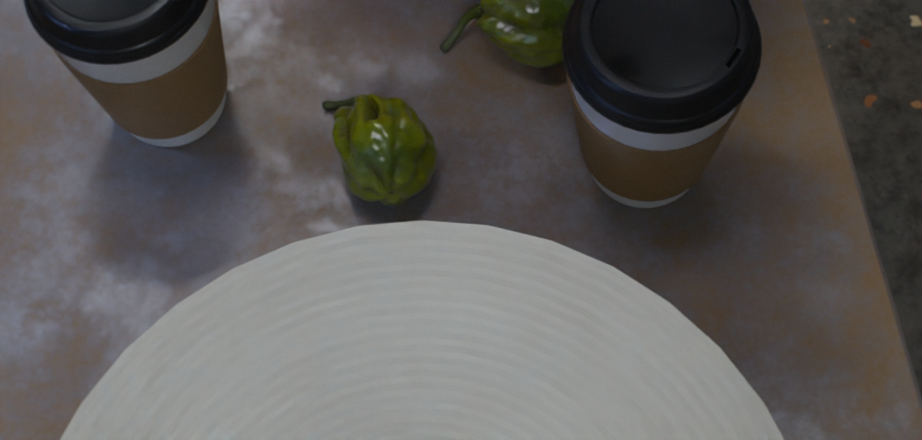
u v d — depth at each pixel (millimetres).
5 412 588
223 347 488
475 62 635
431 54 637
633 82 508
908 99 1414
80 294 604
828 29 1445
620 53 515
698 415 473
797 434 570
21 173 626
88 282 606
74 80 641
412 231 500
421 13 645
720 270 596
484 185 614
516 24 607
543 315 487
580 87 521
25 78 642
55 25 530
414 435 474
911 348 1325
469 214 610
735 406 473
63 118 634
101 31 526
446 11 645
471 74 633
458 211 610
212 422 479
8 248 613
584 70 516
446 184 615
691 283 594
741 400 474
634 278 596
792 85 624
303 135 626
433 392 479
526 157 618
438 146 621
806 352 582
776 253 597
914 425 569
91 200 620
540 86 630
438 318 488
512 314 488
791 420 572
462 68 634
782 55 630
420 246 498
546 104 626
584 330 485
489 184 614
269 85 636
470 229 500
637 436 471
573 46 521
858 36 1441
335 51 640
